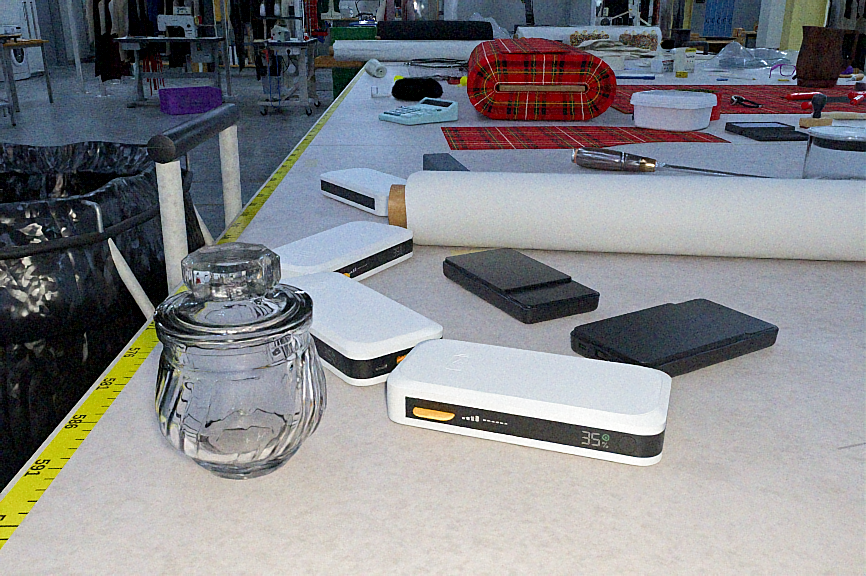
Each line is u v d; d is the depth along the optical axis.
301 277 0.631
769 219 0.738
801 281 0.716
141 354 0.561
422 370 0.470
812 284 0.708
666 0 9.791
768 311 0.645
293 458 0.434
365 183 0.966
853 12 9.825
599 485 0.410
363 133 1.544
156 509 0.389
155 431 0.461
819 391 0.511
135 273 0.761
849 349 0.574
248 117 8.538
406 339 0.519
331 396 0.503
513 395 0.440
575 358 0.486
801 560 0.355
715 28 15.471
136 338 0.589
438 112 1.683
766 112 1.854
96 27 9.702
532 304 0.612
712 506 0.393
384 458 0.434
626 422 0.416
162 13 9.693
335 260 0.676
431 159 1.129
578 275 0.730
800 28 7.016
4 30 12.189
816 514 0.387
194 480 0.413
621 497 0.400
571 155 1.209
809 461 0.432
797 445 0.448
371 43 3.524
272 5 9.627
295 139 7.135
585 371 0.469
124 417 0.476
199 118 0.802
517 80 1.685
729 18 14.781
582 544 0.365
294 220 0.915
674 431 0.462
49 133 7.436
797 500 0.398
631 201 0.752
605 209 0.754
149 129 7.692
